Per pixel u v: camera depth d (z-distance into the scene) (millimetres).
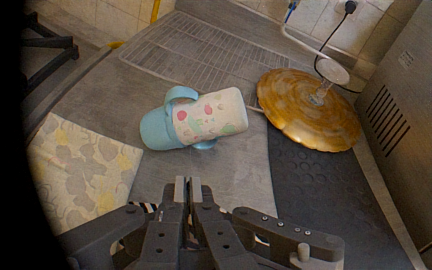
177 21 386
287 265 65
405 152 520
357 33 771
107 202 70
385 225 357
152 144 157
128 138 143
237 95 249
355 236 300
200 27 448
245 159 290
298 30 665
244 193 242
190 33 380
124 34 334
